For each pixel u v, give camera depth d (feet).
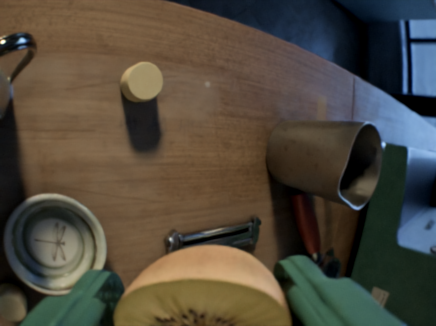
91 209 0.724
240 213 1.077
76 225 0.671
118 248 0.792
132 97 0.683
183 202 0.913
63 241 0.652
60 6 0.551
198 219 0.961
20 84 0.538
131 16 0.688
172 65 0.803
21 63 0.410
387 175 1.488
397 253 1.400
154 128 0.808
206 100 0.899
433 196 2.580
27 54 0.386
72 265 0.672
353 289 0.176
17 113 0.548
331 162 0.831
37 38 0.537
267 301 0.187
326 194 0.905
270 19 4.778
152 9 0.721
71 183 0.677
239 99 0.981
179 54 0.809
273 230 1.221
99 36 0.647
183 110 0.856
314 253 1.257
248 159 1.054
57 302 0.166
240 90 0.976
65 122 0.641
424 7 4.335
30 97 0.564
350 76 1.439
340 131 0.849
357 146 1.040
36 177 0.610
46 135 0.613
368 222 1.594
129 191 0.791
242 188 1.061
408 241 1.603
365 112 1.614
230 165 1.007
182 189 0.902
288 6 5.014
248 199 1.090
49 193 0.639
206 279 0.184
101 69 0.674
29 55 0.381
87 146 0.692
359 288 0.176
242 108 0.996
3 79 0.397
